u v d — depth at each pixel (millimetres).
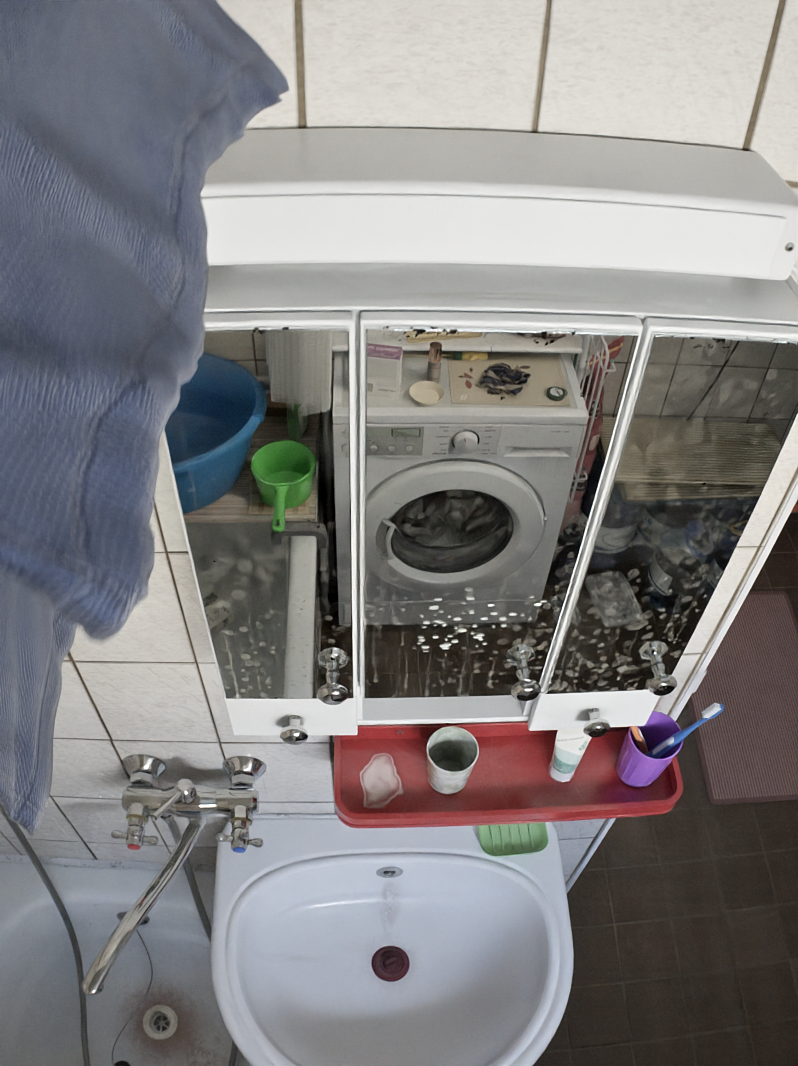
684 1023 1803
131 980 1703
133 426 159
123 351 163
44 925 1494
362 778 1103
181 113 223
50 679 261
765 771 2263
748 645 2561
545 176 482
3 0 129
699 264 504
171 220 209
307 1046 1181
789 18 467
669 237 490
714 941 1941
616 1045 1776
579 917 1997
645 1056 1754
